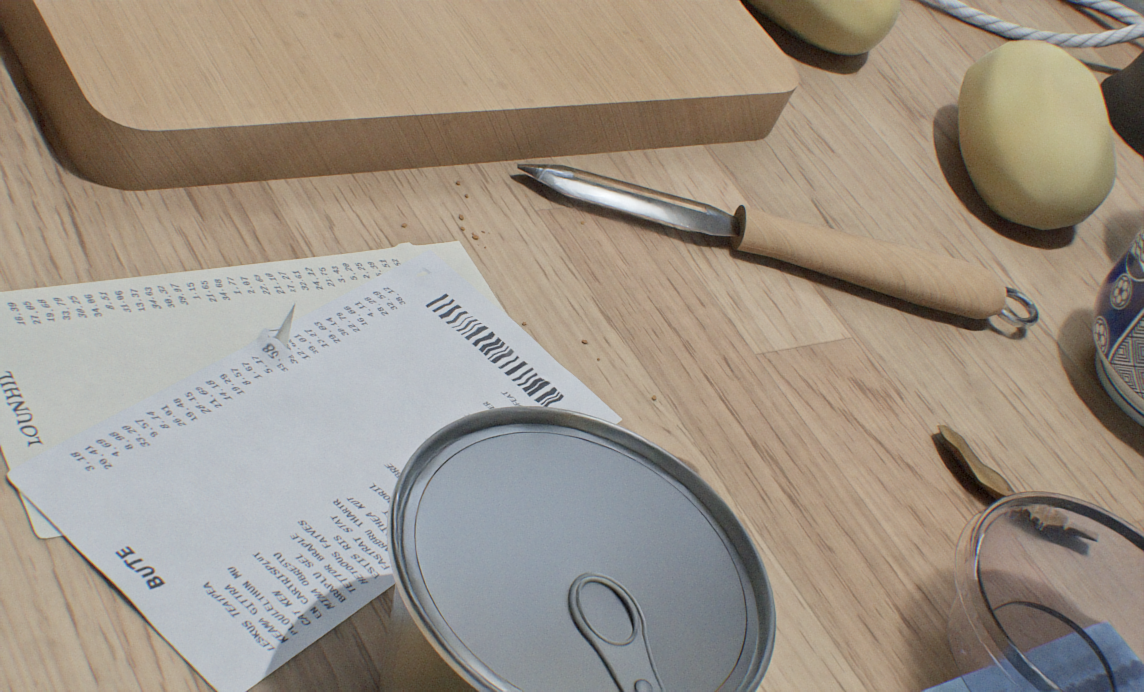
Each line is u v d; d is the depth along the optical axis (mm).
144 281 473
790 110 655
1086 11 810
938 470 541
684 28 624
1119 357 582
